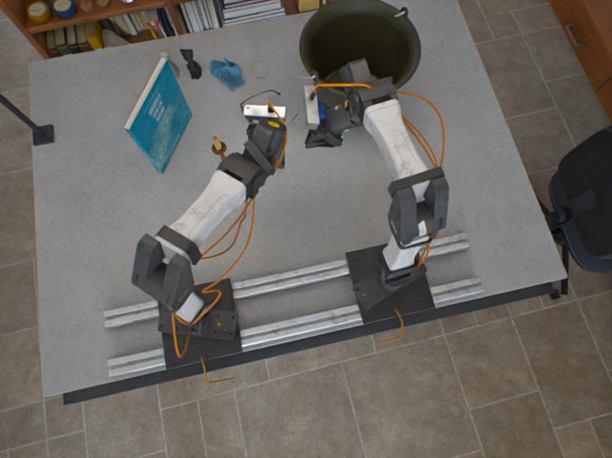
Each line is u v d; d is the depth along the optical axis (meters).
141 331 1.178
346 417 1.925
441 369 1.983
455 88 1.398
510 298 1.206
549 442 1.895
